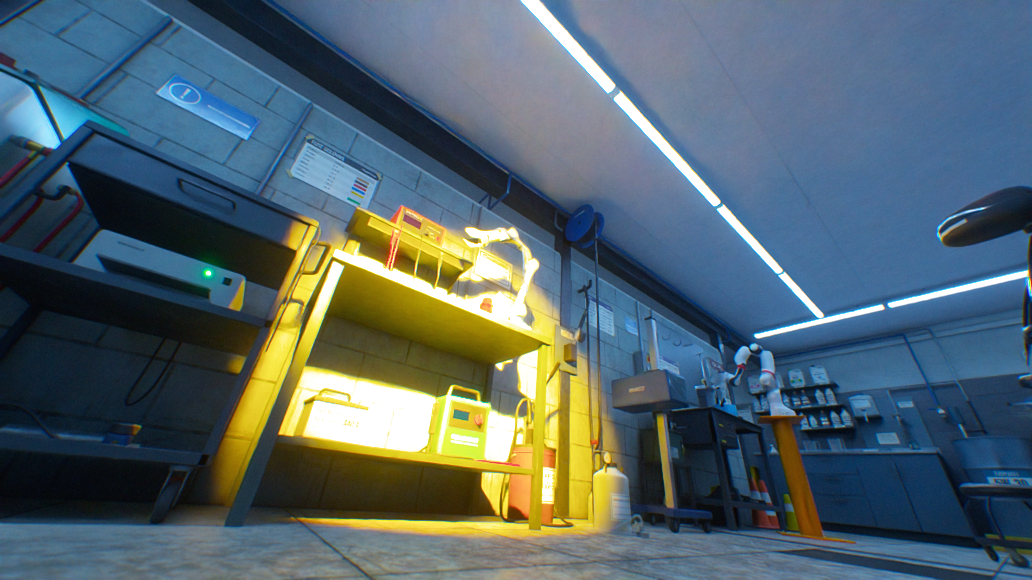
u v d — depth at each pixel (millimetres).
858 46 2015
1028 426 3858
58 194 990
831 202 3026
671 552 1182
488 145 2811
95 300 978
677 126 2535
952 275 3757
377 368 1802
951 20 1877
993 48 1969
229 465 1330
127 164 990
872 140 2504
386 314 1675
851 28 1944
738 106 2372
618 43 2103
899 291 4096
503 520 1744
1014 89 2142
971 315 4421
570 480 2375
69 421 1126
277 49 2103
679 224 3422
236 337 1163
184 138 1593
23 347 1117
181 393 1312
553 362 2653
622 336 3391
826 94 2258
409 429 1803
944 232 1234
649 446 2903
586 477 2478
